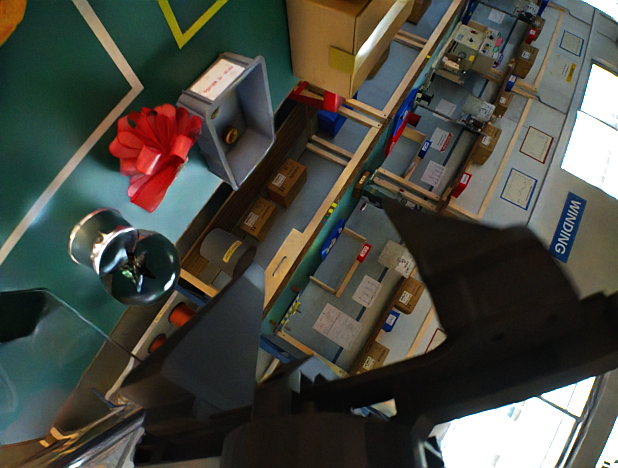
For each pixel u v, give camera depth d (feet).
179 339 0.430
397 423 0.267
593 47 10.321
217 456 0.359
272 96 2.257
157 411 0.425
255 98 1.850
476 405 0.267
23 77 0.895
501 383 0.269
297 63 2.207
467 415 0.279
